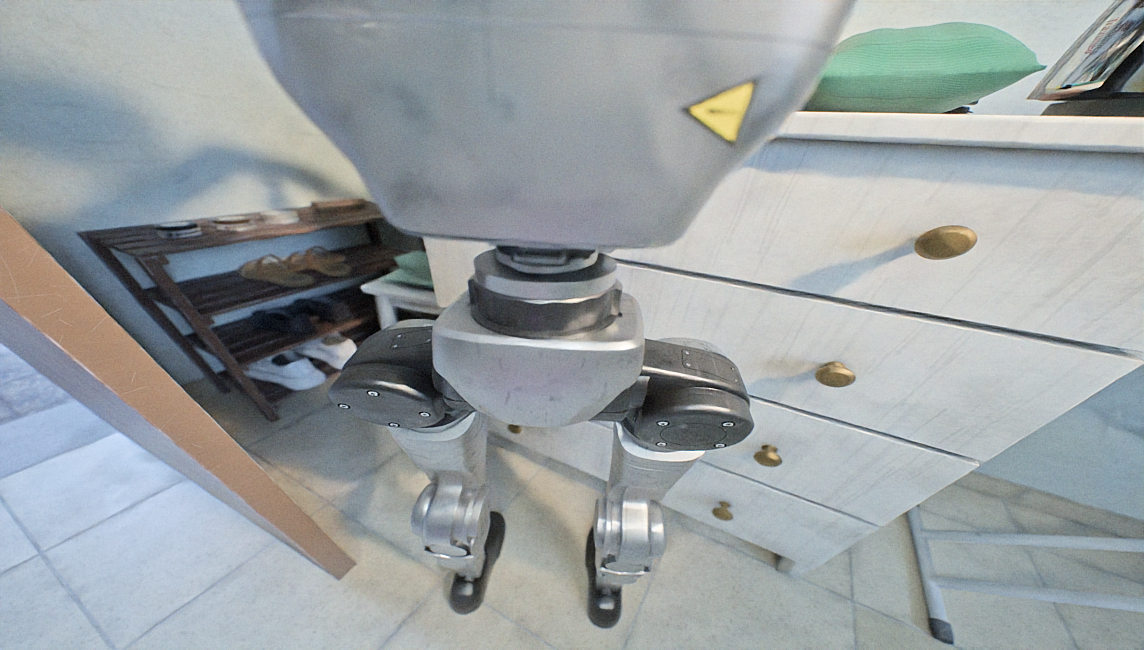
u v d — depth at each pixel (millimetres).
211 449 391
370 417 303
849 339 383
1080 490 809
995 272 300
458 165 139
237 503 539
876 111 314
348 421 1036
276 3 110
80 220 775
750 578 709
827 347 399
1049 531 827
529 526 783
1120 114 351
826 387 426
